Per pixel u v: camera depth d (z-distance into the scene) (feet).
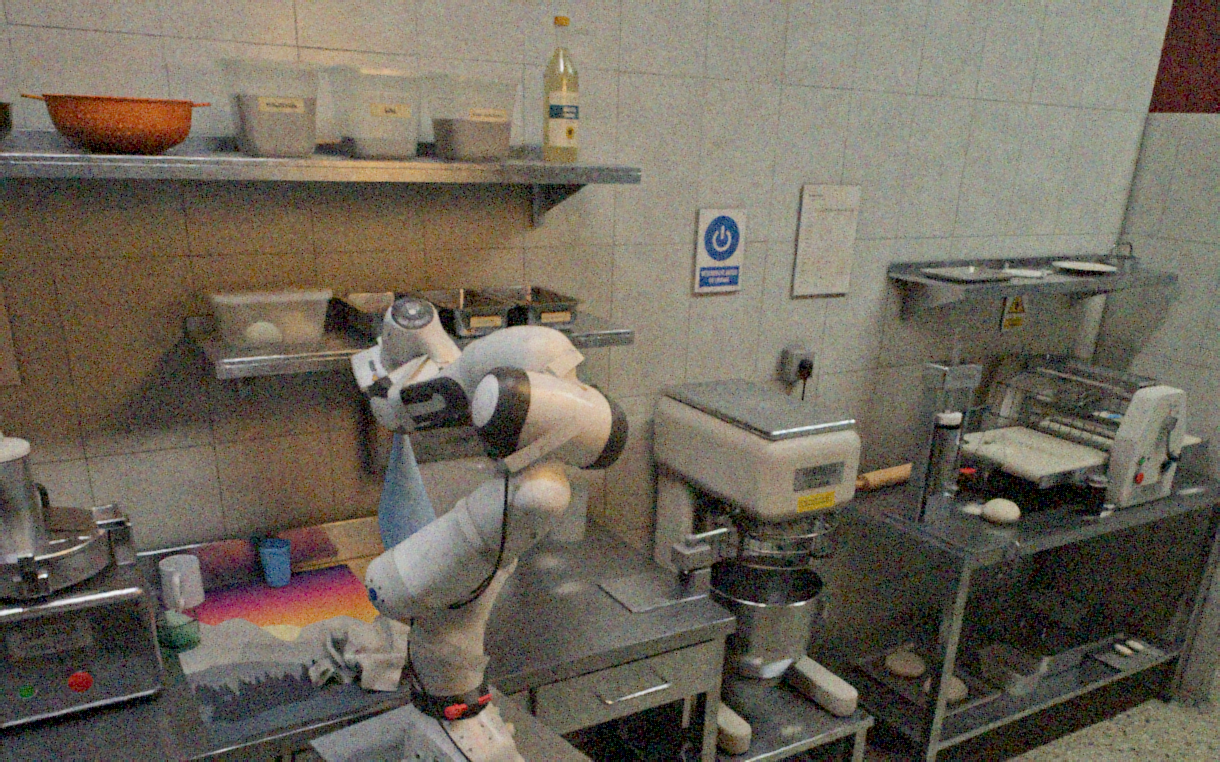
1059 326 11.681
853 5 8.610
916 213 9.856
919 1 8.964
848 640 11.677
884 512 9.584
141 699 5.853
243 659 6.348
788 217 9.048
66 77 5.895
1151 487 10.153
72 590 5.472
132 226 6.344
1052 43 10.013
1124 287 10.426
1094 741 11.081
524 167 6.535
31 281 6.164
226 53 6.281
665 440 8.692
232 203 6.600
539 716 6.571
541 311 7.088
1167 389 9.838
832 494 7.953
